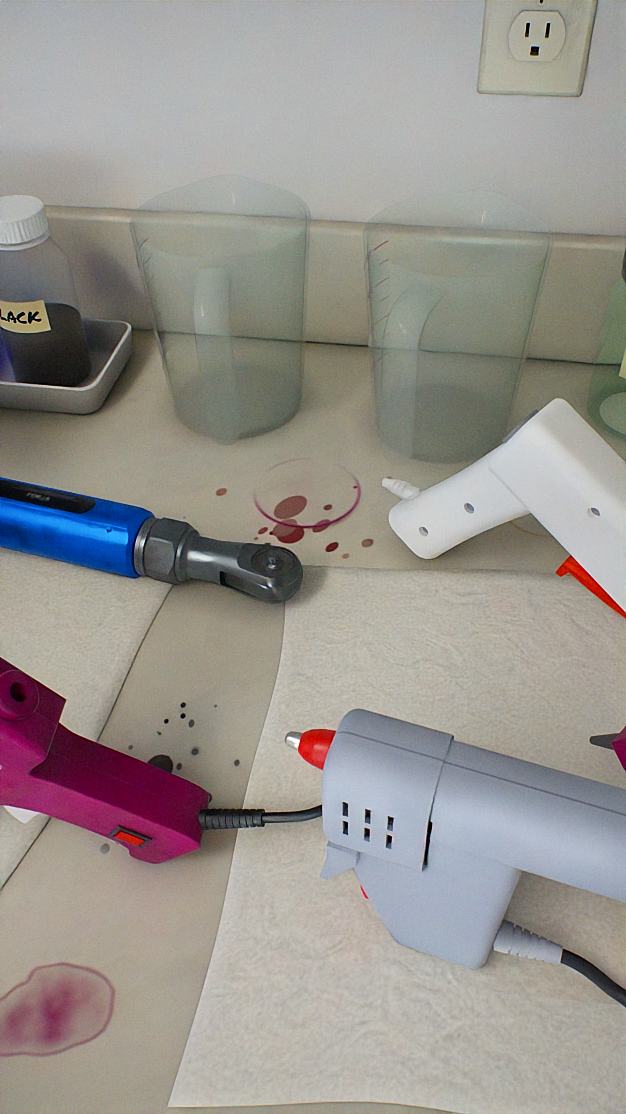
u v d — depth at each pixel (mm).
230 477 636
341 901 414
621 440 655
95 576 567
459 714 487
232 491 625
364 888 371
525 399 694
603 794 307
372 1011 380
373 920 408
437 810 312
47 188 726
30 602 553
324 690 500
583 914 408
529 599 545
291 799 452
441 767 315
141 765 414
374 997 384
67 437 674
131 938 406
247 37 622
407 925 379
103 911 415
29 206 631
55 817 406
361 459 646
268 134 665
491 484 492
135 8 622
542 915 408
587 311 695
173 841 412
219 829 443
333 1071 364
